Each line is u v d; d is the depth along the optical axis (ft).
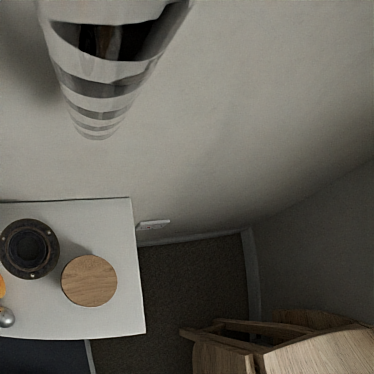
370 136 1.283
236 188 1.867
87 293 1.182
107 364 3.205
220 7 0.521
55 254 1.363
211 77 0.755
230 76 0.753
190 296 3.787
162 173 1.424
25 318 1.338
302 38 0.584
